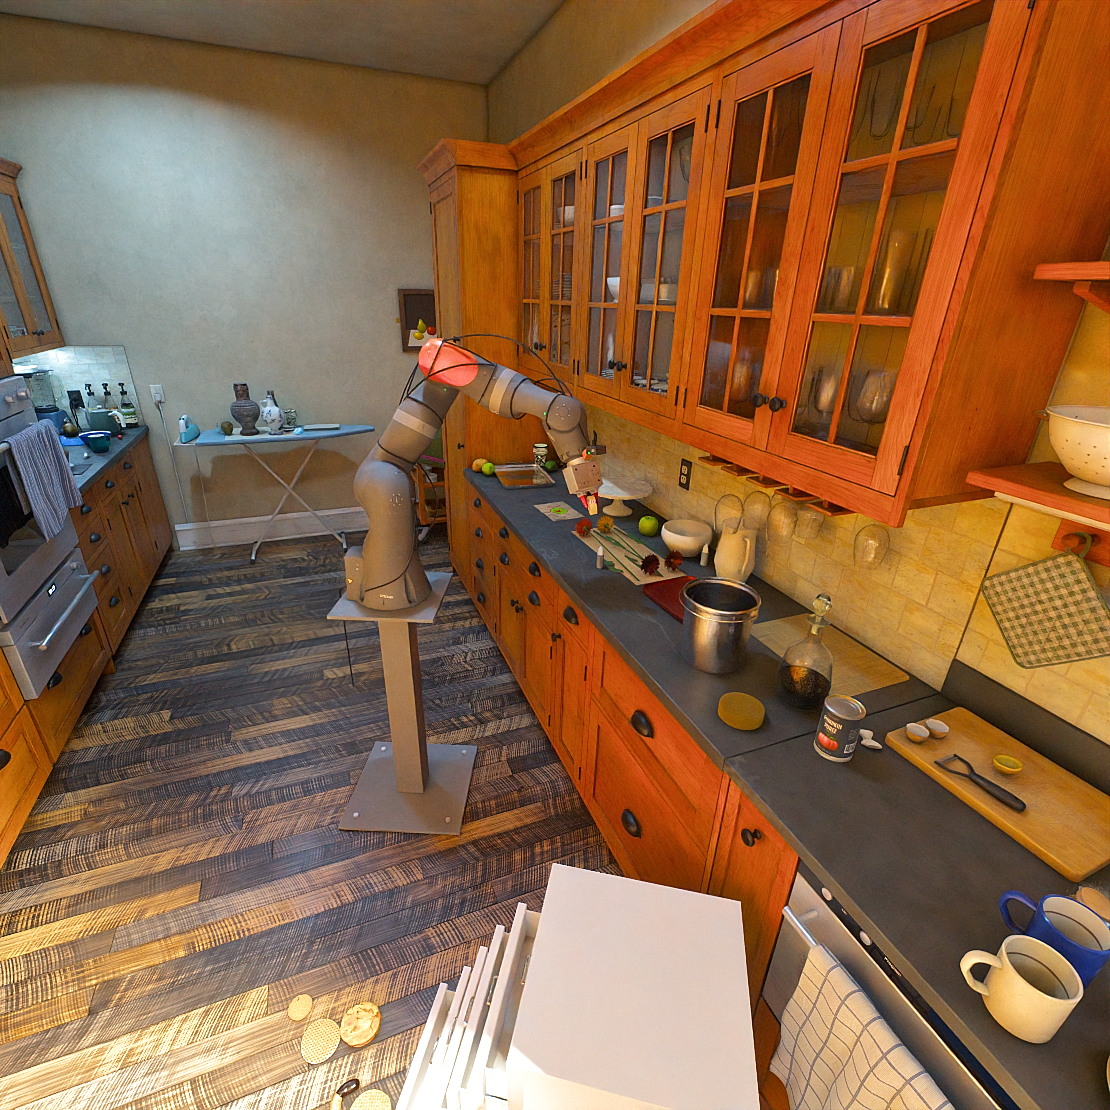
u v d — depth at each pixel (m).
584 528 2.232
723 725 1.280
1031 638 1.147
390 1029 1.524
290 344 4.003
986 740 1.222
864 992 0.906
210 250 3.641
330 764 2.369
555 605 2.091
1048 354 1.065
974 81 0.882
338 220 3.824
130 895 1.843
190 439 3.718
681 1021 0.963
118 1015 1.540
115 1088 1.400
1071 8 0.801
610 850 2.030
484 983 1.201
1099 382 1.053
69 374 3.621
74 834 2.042
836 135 1.109
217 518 4.269
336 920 1.784
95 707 2.656
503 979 1.124
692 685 1.410
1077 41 0.825
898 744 1.208
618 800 1.811
